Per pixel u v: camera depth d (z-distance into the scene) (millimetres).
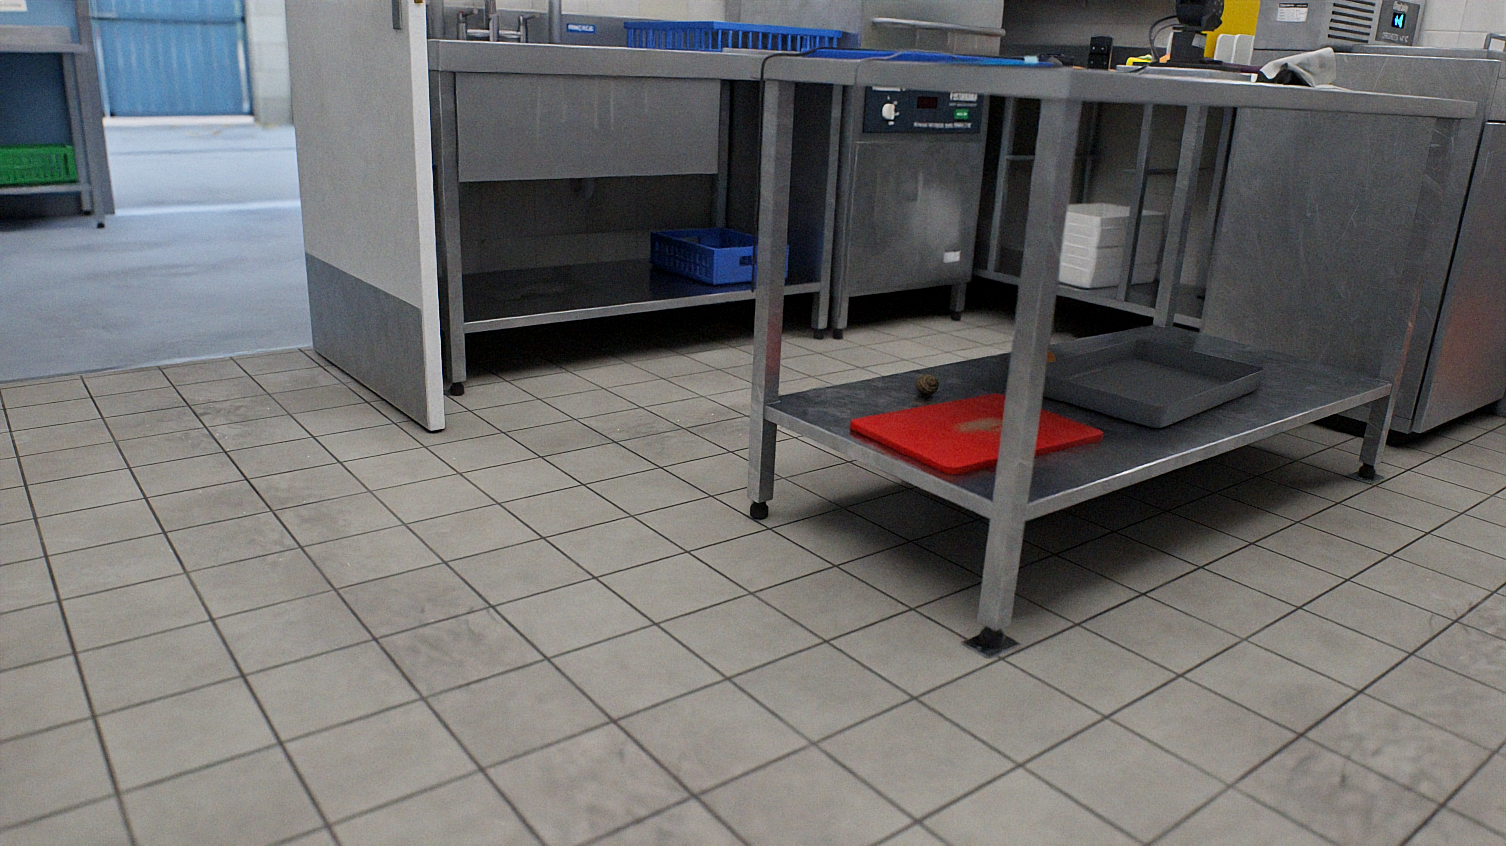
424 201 2414
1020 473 1630
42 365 2990
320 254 3021
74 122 5426
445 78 2613
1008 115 3755
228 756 1382
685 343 3526
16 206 5426
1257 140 2964
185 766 1357
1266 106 1736
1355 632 1838
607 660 1656
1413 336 2726
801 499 2306
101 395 2760
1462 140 2555
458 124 2657
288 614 1740
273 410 2706
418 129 2358
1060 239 1526
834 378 3210
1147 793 1397
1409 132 2648
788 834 1297
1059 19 4141
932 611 1853
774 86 1912
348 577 1873
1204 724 1555
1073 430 1989
